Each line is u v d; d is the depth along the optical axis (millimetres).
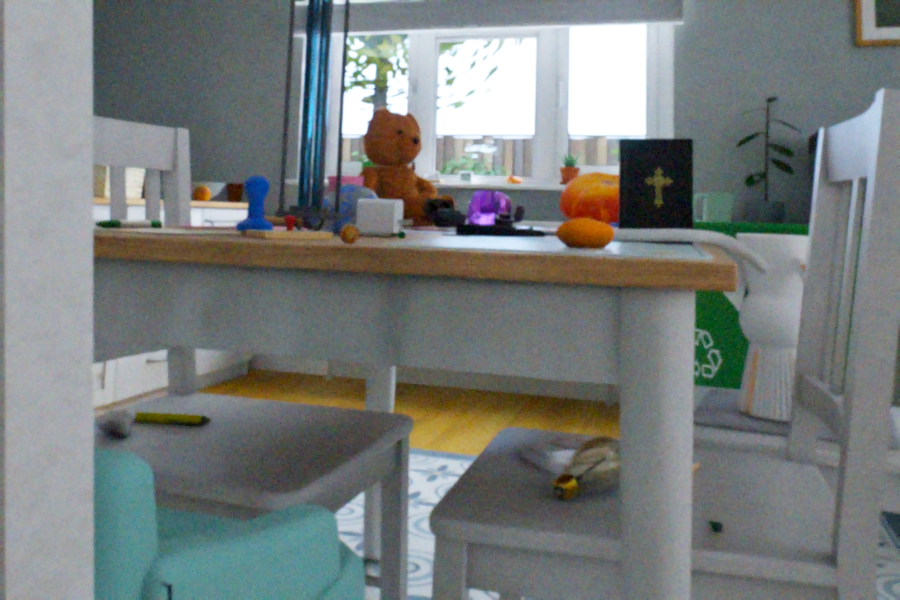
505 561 895
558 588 878
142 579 358
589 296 756
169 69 4440
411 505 2250
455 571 895
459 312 788
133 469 358
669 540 698
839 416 943
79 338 260
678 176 1198
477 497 972
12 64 236
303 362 4021
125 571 348
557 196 3782
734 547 847
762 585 827
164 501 1029
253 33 4321
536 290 770
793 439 1161
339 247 783
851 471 811
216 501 1007
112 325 893
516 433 1264
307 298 833
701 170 3618
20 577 238
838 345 1039
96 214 2927
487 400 3561
